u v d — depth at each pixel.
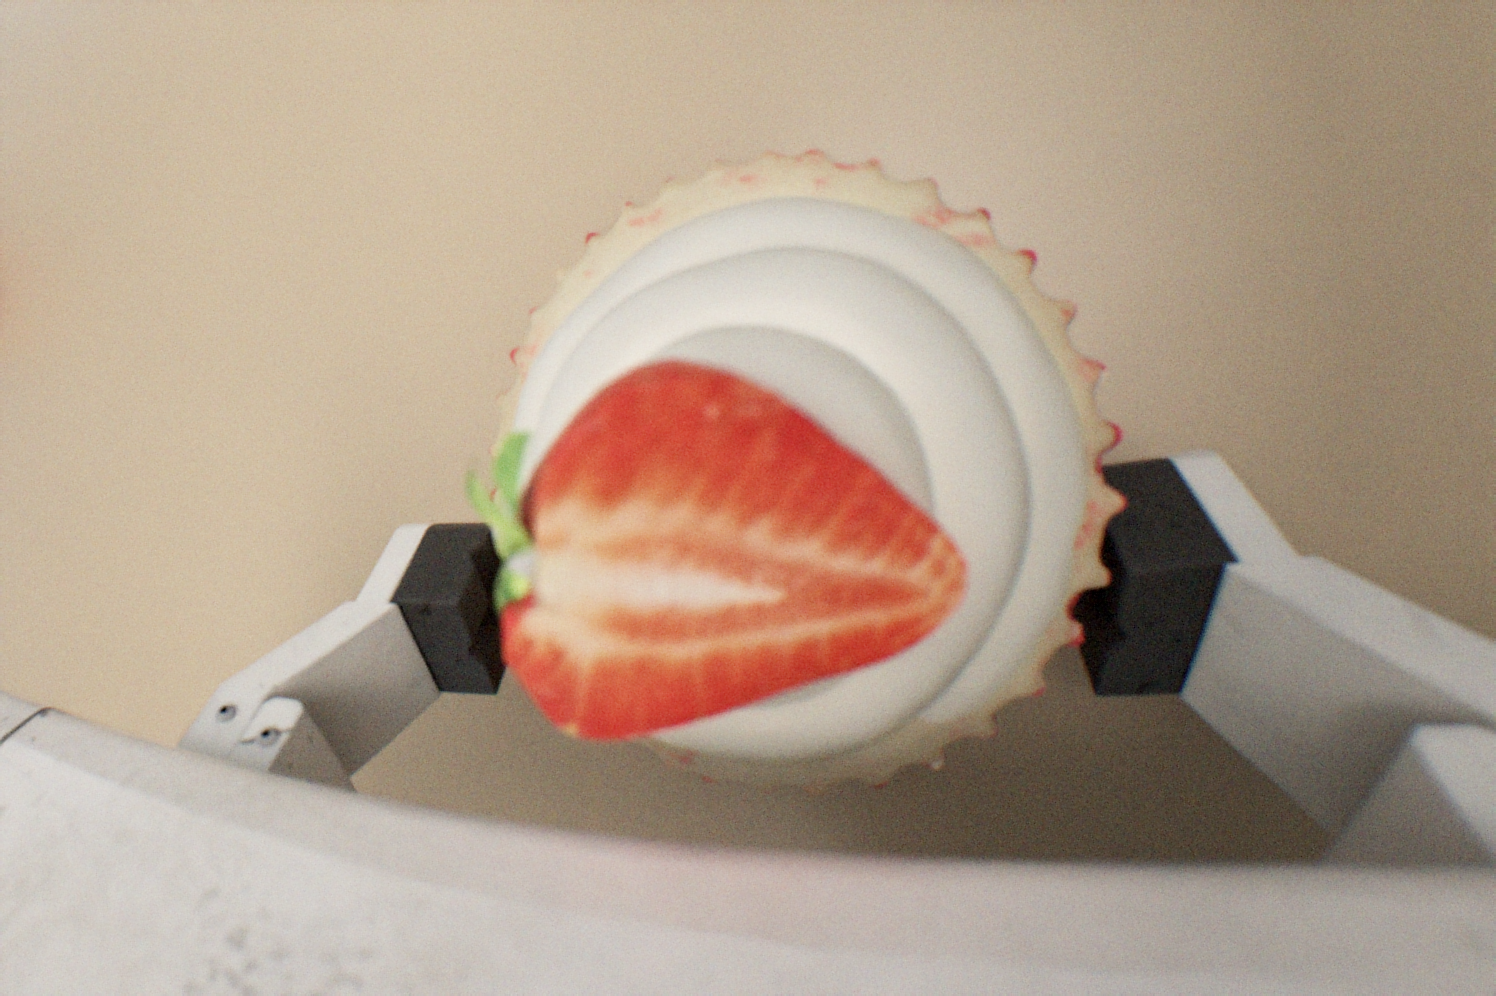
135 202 0.233
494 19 0.138
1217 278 0.054
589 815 0.111
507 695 0.127
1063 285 0.068
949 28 0.078
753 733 0.053
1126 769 0.056
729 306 0.056
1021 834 0.064
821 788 0.058
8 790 0.071
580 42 0.124
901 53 0.083
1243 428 0.051
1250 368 0.051
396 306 0.153
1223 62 0.052
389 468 0.152
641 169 0.115
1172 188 0.058
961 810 0.070
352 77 0.166
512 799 0.123
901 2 0.083
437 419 0.144
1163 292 0.059
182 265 0.211
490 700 0.129
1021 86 0.071
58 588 0.258
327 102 0.172
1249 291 0.051
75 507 0.250
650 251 0.071
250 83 0.194
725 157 0.104
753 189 0.067
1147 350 0.060
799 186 0.064
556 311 0.085
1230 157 0.052
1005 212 0.074
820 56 0.092
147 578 0.215
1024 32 0.070
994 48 0.074
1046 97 0.069
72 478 0.253
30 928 0.053
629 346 0.062
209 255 0.202
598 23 0.121
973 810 0.069
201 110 0.210
